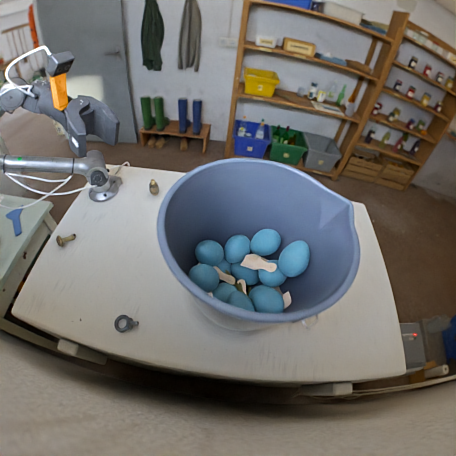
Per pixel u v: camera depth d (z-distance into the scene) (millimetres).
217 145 2497
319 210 409
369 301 541
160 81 2074
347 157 2040
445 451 72
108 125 418
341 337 478
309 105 1782
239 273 510
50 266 528
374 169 2220
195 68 1831
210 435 236
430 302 1425
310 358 446
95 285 514
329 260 374
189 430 249
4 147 1454
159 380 1056
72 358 1053
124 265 559
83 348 462
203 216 471
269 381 469
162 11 1518
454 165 2120
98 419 191
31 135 2525
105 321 463
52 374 386
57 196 1827
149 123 2174
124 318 463
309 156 2137
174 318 487
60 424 131
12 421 89
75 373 591
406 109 1829
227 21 1564
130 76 2041
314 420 402
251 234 557
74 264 542
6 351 383
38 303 460
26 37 3796
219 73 1961
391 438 163
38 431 97
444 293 1479
